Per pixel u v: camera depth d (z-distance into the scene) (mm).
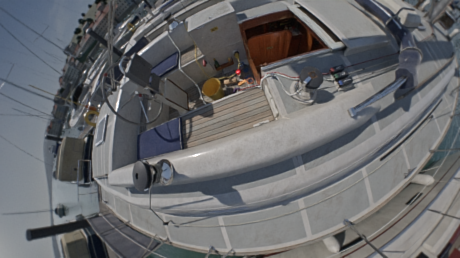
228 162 543
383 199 626
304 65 741
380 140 529
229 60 1473
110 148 834
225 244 885
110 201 1383
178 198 733
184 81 1634
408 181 540
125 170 692
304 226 803
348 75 618
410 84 336
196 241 940
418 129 645
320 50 731
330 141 607
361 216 659
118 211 1269
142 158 1010
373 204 654
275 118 894
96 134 1382
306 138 495
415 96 465
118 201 1336
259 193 646
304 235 767
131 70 691
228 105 1009
